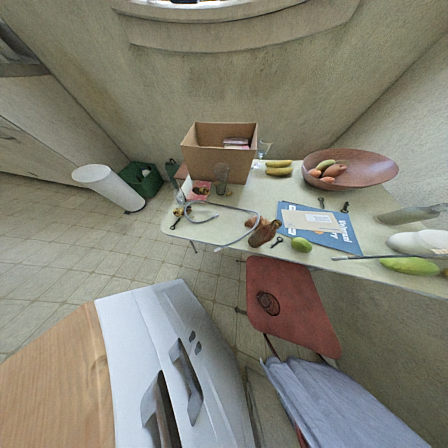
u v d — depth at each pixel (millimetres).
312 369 399
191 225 493
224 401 479
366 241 430
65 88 1137
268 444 515
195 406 354
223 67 772
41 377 276
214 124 602
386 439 306
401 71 746
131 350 325
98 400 253
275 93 808
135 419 272
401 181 594
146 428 278
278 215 496
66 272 1117
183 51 765
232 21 672
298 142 1000
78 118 1188
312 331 519
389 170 514
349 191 556
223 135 636
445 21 672
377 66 732
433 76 651
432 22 670
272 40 684
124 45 836
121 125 1236
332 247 414
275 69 745
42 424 253
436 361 490
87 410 251
